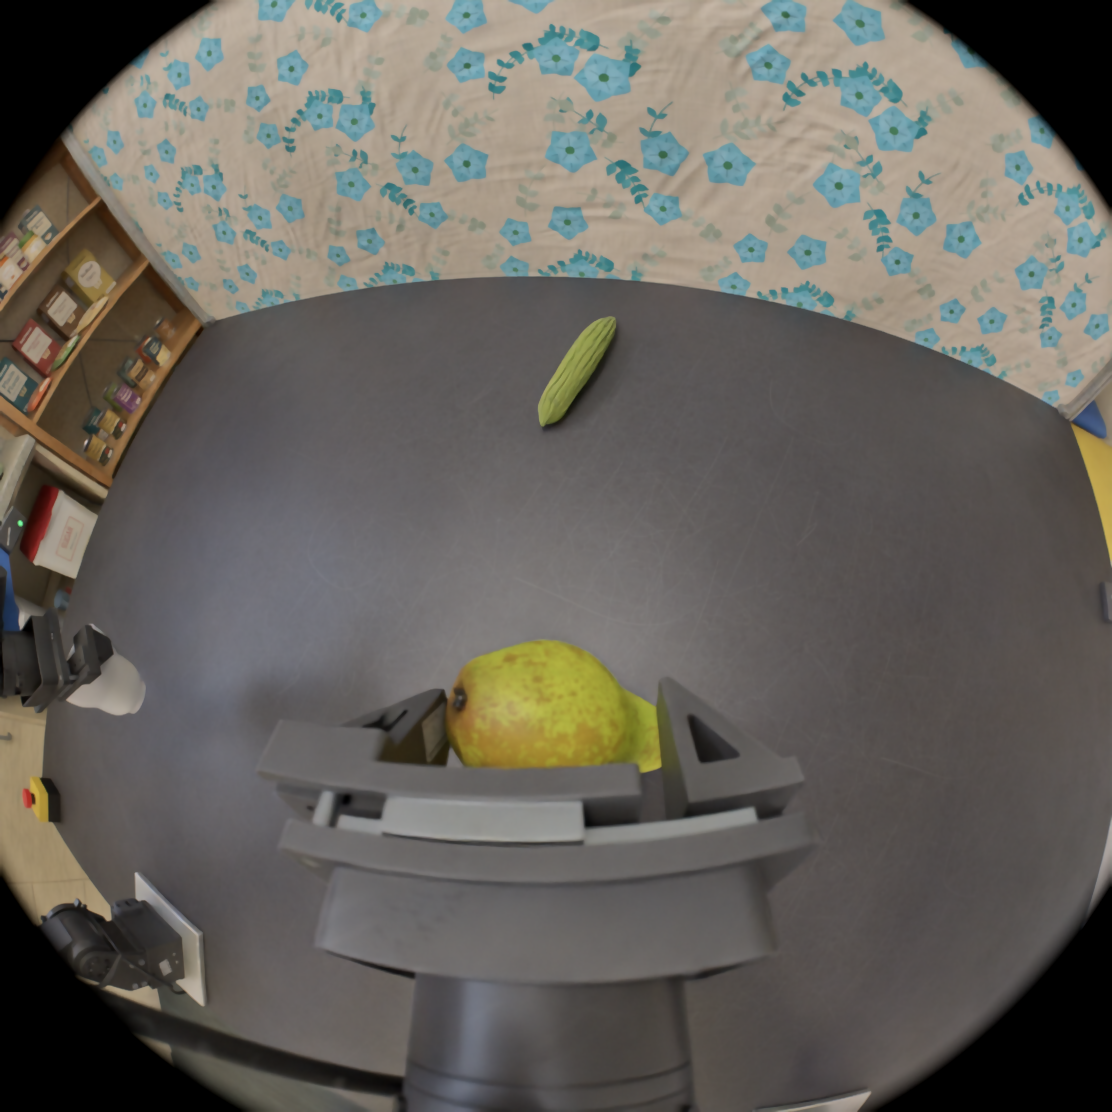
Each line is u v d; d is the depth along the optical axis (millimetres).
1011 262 264
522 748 108
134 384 1062
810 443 420
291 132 332
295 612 416
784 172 328
